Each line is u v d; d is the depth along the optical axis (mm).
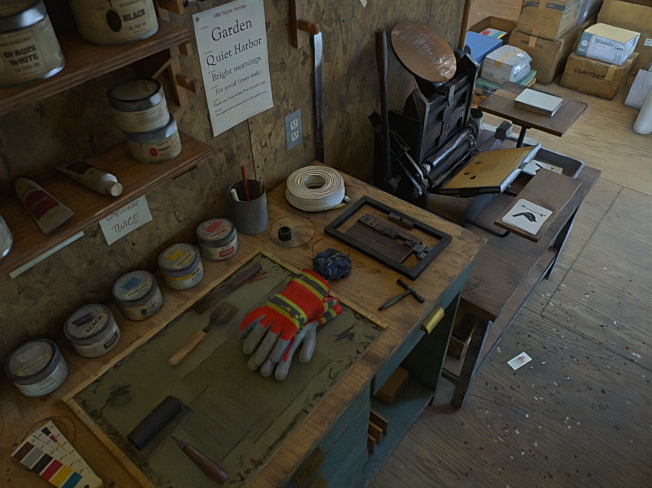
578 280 2449
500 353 2157
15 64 707
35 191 881
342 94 1624
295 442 967
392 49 1608
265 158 1461
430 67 1637
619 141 3320
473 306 1569
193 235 1364
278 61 1330
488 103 1893
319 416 1004
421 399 1890
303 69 1422
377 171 1858
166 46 857
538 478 1783
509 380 2063
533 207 1661
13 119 880
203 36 1111
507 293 1590
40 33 716
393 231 1359
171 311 1203
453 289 1363
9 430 994
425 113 1581
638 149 3249
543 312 2312
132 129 944
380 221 1400
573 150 3254
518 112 1841
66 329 1084
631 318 2280
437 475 1795
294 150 1553
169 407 965
